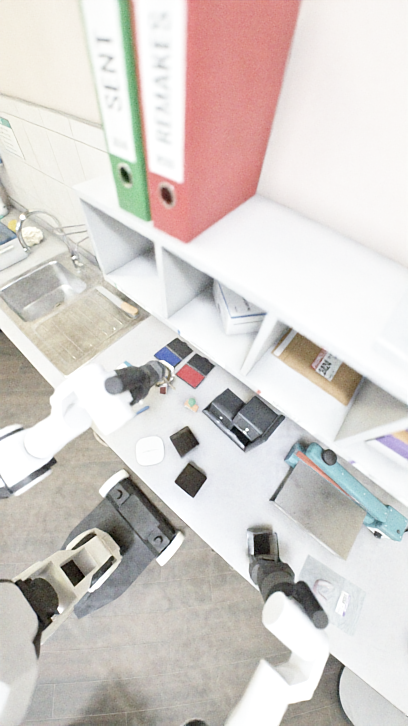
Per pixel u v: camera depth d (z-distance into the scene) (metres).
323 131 0.340
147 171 0.307
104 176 0.463
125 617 1.198
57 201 1.071
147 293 0.604
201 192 0.319
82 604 1.092
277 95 0.329
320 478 0.766
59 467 1.549
